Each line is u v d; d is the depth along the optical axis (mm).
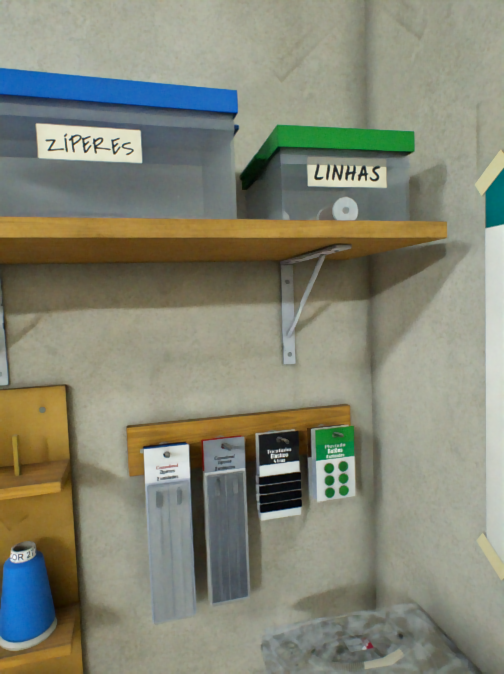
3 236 386
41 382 622
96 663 662
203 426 668
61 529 628
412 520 658
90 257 555
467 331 531
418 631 578
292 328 684
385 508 729
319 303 719
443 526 592
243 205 680
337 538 750
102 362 641
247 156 677
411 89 609
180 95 441
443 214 560
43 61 602
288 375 712
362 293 737
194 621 695
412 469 652
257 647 724
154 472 606
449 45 536
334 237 462
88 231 402
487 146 488
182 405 673
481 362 512
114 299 640
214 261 666
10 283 606
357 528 758
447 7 536
